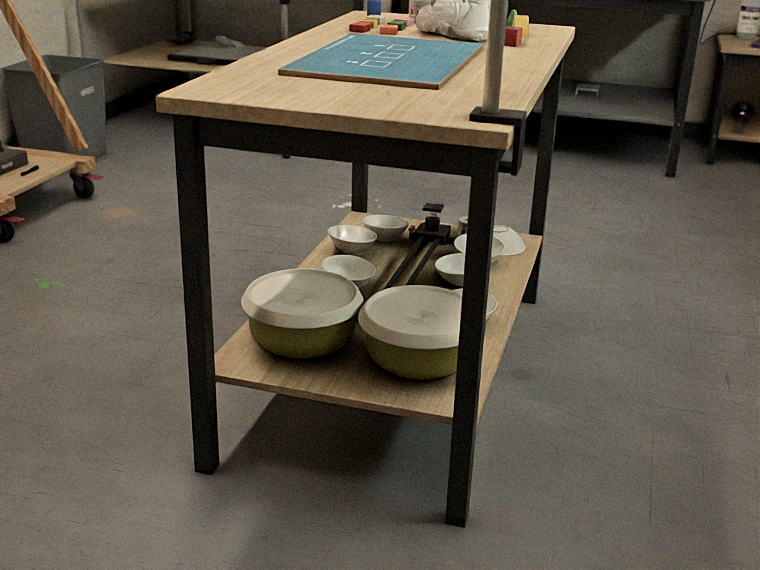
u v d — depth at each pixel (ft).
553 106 8.202
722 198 12.152
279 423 6.940
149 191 11.666
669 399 7.442
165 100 5.233
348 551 5.671
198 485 6.221
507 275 7.815
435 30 7.394
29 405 7.055
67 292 8.897
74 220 10.656
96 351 7.857
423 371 5.988
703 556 5.735
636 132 15.090
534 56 6.724
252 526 5.855
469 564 5.600
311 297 6.480
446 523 5.934
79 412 6.988
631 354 8.119
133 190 11.681
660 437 6.934
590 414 7.197
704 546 5.821
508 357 7.996
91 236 10.225
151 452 6.548
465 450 5.674
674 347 8.266
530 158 13.555
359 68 5.922
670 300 9.178
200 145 5.447
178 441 6.683
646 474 6.500
